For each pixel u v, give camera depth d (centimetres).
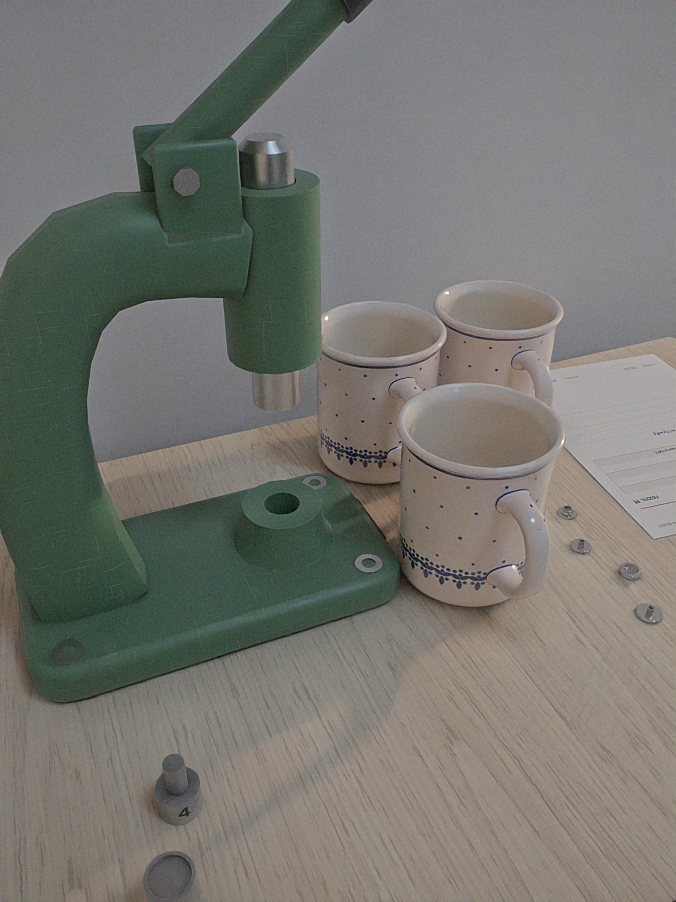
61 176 49.5
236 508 47.7
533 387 53.7
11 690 39.3
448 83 56.4
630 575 45.7
